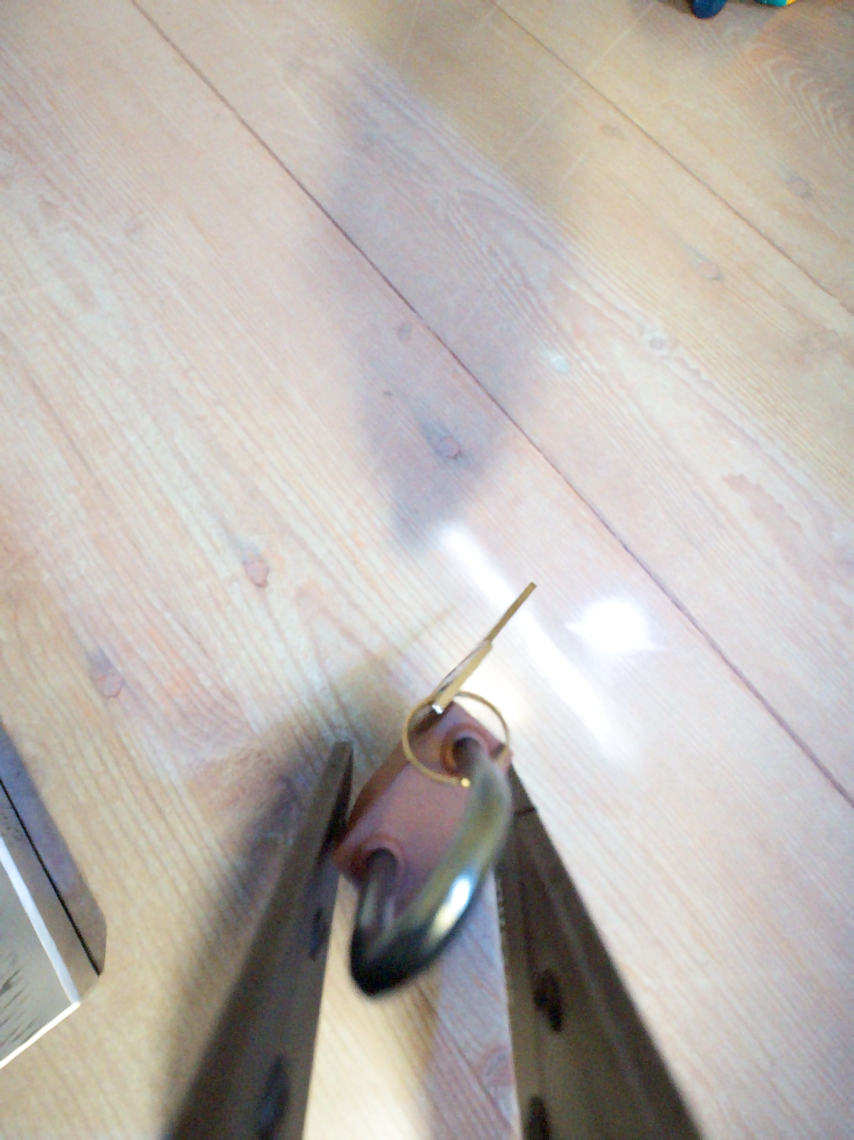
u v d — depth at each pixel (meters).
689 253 0.171
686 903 0.124
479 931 0.123
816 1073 0.115
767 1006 0.118
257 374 0.162
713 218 0.174
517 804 0.067
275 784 0.132
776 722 0.134
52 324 0.168
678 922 0.123
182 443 0.156
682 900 0.124
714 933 0.122
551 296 0.167
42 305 0.170
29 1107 0.116
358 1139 0.113
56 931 0.119
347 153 0.184
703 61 0.193
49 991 0.113
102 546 0.149
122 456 0.155
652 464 0.152
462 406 0.158
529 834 0.059
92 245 0.175
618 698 0.136
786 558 0.145
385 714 0.136
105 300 0.170
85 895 0.126
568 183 0.179
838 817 0.128
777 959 0.121
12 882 0.118
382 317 0.166
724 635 0.140
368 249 0.173
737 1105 0.114
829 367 0.159
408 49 0.196
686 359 0.161
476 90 0.191
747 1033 0.117
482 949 0.122
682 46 0.195
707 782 0.130
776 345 0.162
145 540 0.149
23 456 0.156
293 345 0.164
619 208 0.176
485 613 0.142
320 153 0.184
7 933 0.116
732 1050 0.116
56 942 0.117
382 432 0.156
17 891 0.118
